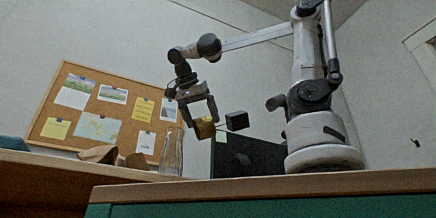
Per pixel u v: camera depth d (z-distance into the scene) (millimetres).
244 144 1297
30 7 1415
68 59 1357
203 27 2010
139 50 1604
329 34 461
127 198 201
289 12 2583
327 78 417
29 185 605
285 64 2260
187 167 1346
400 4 2110
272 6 2528
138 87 1446
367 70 2256
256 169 1250
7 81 1167
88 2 1618
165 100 1481
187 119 745
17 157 470
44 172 512
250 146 1307
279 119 1857
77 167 505
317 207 161
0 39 1251
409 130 1809
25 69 1231
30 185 605
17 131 1084
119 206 201
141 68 1540
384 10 2241
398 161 1828
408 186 152
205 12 2098
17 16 1353
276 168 1310
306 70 474
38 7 1438
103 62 1444
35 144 1075
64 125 1165
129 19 1701
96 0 1657
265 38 613
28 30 1340
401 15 2078
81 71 1340
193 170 1352
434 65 1740
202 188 188
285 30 604
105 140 1213
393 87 1995
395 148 1869
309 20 545
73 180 557
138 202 199
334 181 165
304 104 427
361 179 162
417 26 1933
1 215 793
